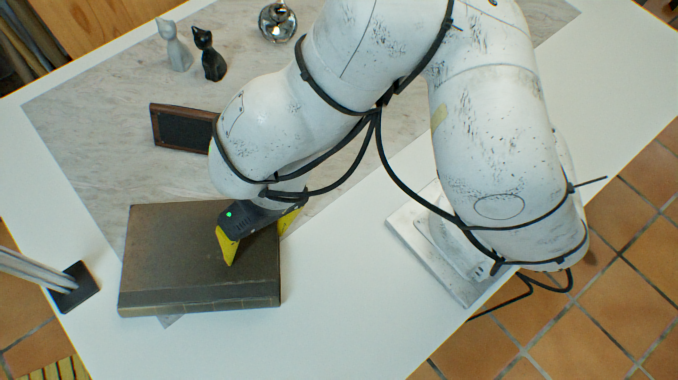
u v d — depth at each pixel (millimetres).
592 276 1517
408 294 685
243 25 904
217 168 439
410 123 815
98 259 694
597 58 896
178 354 639
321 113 360
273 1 934
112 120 799
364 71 309
